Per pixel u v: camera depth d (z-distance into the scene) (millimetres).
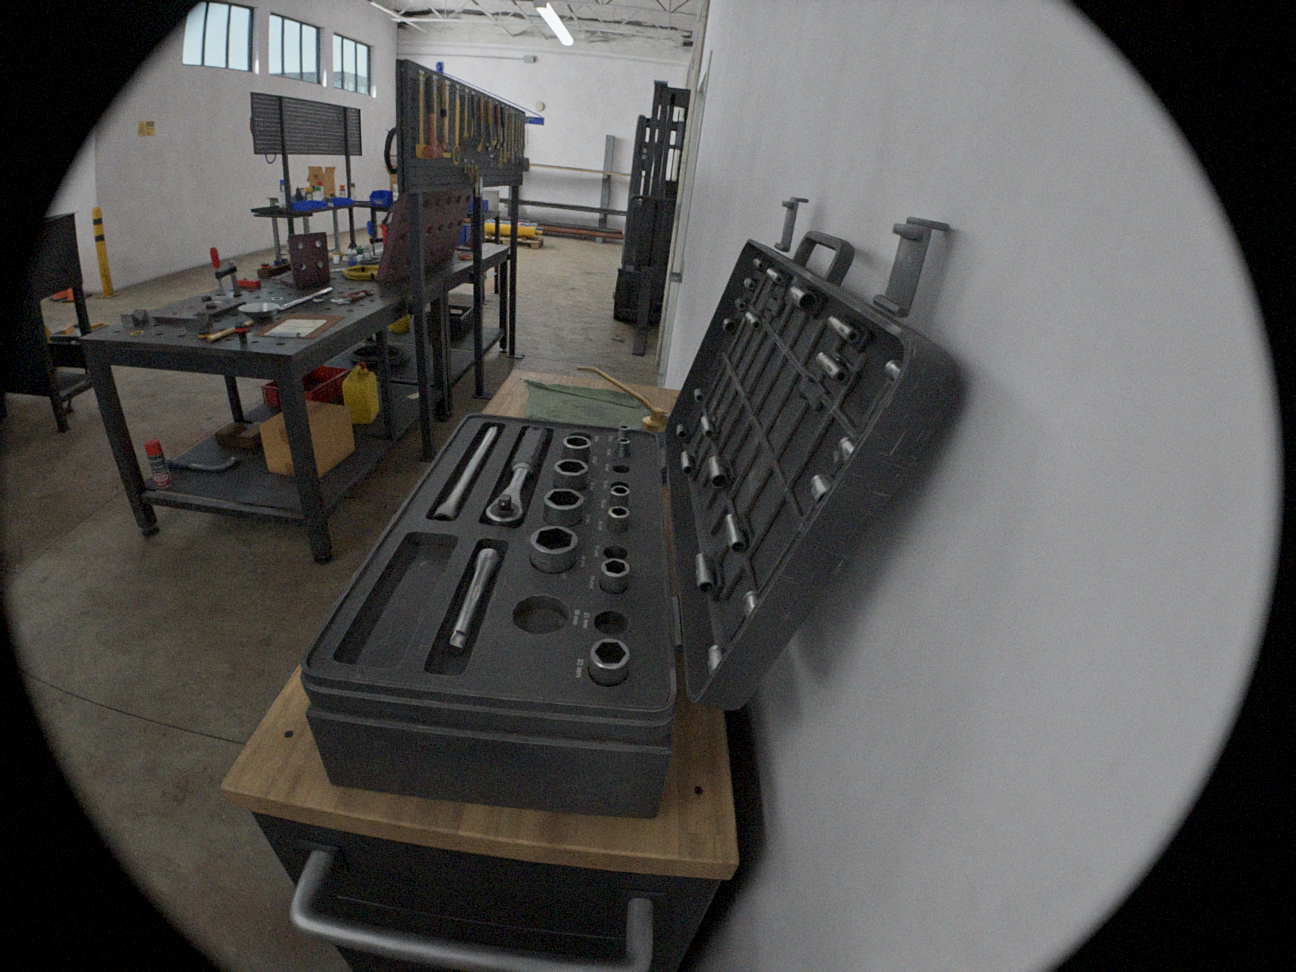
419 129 2217
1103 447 200
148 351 1732
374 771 455
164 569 1978
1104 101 197
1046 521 228
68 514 2155
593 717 416
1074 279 222
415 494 638
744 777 650
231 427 2483
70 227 2515
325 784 470
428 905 552
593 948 586
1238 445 140
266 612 1879
